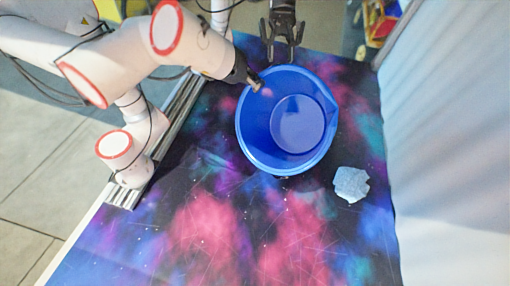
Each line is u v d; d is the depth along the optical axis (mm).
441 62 939
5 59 2382
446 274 685
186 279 784
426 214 800
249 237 869
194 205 921
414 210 868
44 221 1576
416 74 1074
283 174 546
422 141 912
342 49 2971
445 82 890
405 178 958
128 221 873
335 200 981
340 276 825
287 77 607
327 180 1031
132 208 893
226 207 926
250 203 942
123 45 355
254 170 1030
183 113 1149
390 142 1145
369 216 955
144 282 773
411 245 842
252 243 858
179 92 1230
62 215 1601
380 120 1265
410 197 905
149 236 849
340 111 1282
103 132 1990
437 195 787
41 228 1553
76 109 2107
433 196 802
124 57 352
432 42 1038
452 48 906
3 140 1888
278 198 964
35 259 1459
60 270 782
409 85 1108
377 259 868
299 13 3415
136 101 782
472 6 866
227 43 409
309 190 996
